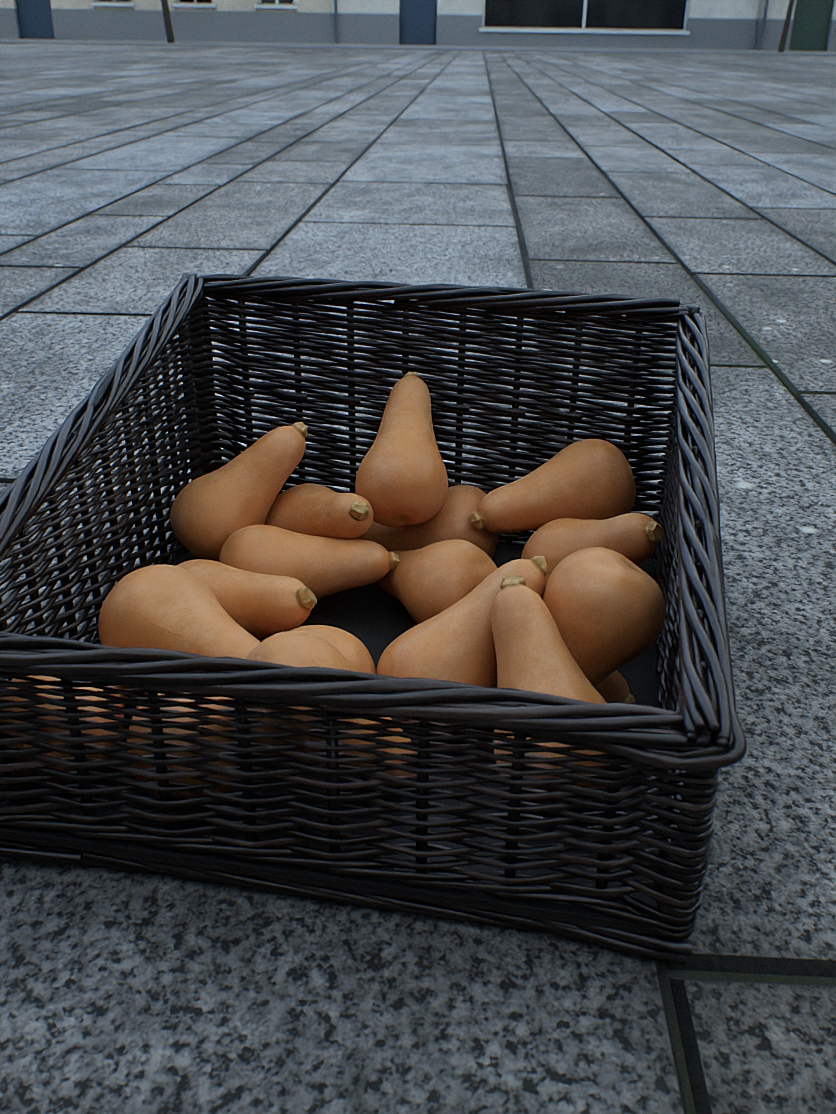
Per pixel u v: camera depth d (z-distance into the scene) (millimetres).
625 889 490
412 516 744
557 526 726
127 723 501
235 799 508
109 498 689
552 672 546
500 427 810
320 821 511
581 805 472
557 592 582
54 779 552
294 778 497
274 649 514
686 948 488
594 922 496
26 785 575
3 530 560
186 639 574
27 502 581
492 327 780
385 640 716
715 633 484
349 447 840
